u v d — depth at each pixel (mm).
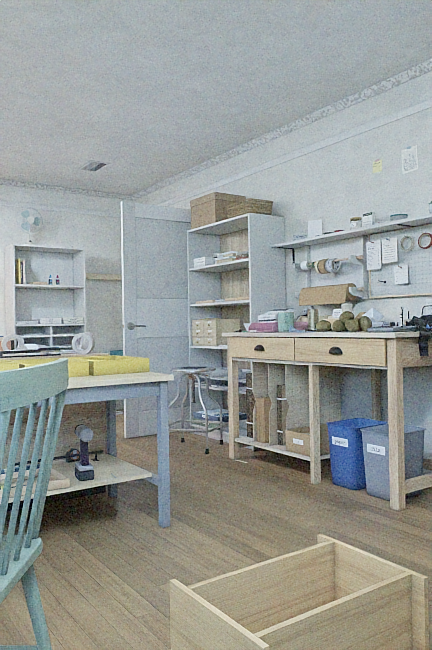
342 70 3459
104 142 4724
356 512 2836
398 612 1588
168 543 2473
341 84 3661
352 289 3696
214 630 1421
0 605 1943
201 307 5060
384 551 2346
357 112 3847
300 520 2735
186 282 5171
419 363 2977
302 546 2413
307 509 2896
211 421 4576
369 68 3438
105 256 6485
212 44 3112
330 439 3331
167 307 5043
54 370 1209
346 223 3941
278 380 3797
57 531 2643
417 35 3053
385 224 3431
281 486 3316
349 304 3543
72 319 5928
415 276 3457
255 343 3757
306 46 3153
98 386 2502
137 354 4881
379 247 3622
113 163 5331
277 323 3654
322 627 1421
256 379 3907
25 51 3154
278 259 4419
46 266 6080
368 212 3780
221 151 5022
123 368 2795
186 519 2777
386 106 3648
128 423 4813
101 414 3242
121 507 2980
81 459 2645
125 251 4819
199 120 4257
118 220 6582
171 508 2949
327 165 4083
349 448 3212
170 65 3354
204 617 1459
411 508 2883
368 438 3093
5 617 1861
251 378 3997
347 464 3231
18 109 3984
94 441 3216
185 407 5135
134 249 4867
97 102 3884
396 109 3584
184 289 5157
